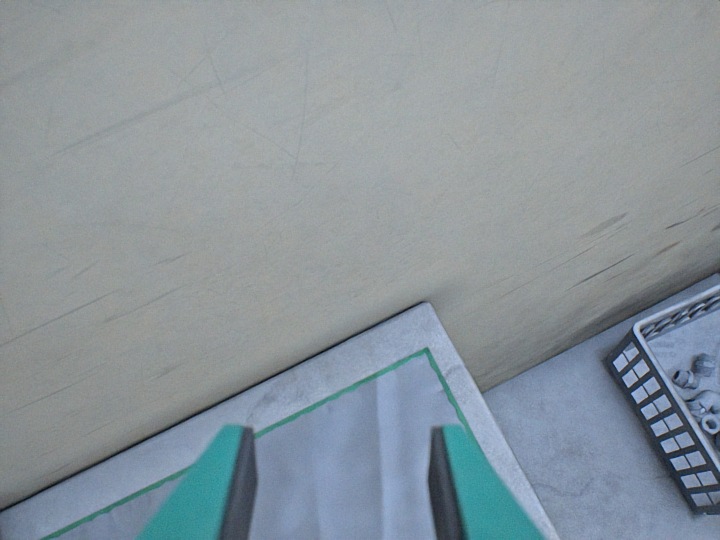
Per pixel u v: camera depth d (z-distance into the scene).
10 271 0.265
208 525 0.087
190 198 0.278
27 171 0.223
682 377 1.015
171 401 0.477
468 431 0.474
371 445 0.482
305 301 0.427
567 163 0.421
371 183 0.334
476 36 0.268
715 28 0.351
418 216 0.392
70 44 0.188
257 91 0.240
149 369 0.411
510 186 0.413
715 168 0.575
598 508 0.990
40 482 0.504
